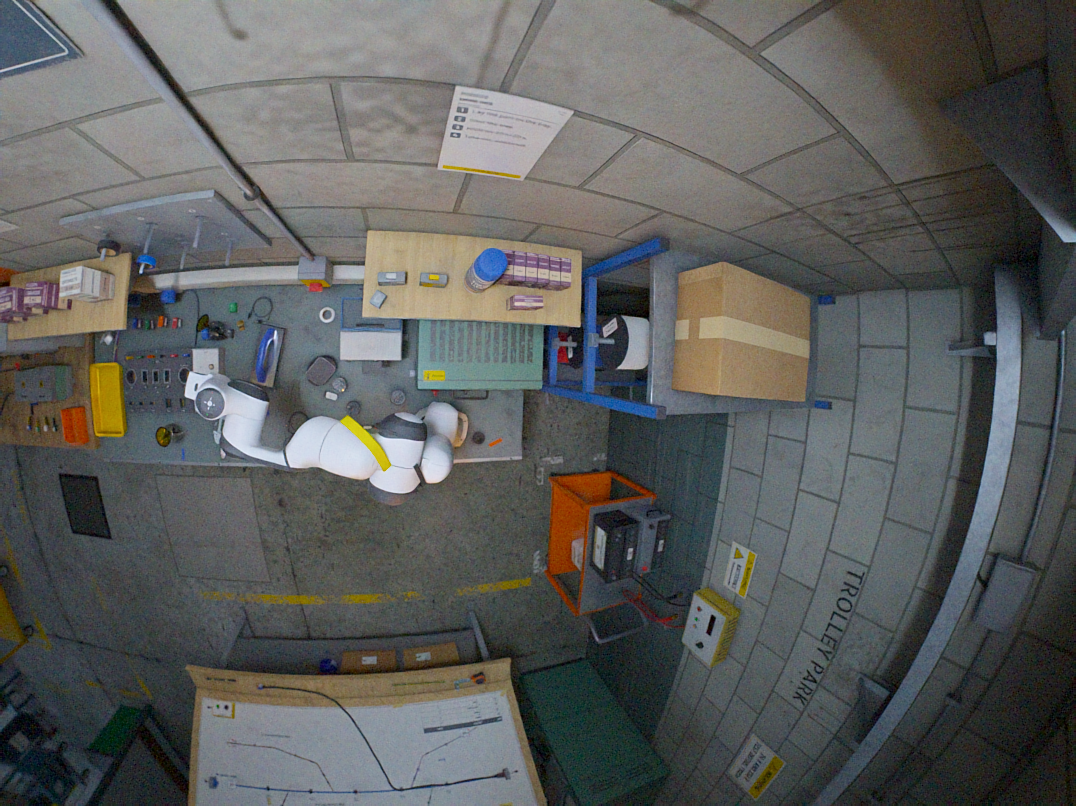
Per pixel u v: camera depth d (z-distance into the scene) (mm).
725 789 1178
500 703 1705
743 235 717
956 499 615
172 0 105
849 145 301
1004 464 371
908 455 801
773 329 770
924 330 738
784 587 1240
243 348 1167
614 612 2570
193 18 132
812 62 198
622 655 2406
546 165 517
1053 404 337
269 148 388
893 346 856
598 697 2440
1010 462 454
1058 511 298
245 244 731
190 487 1816
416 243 831
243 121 309
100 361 921
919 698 534
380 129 397
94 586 1477
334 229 766
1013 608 340
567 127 409
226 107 271
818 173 394
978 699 351
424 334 1120
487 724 1586
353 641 2028
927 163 254
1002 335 376
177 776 1418
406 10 203
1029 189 103
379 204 651
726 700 1398
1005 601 368
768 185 474
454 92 331
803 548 1183
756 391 765
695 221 686
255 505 1988
